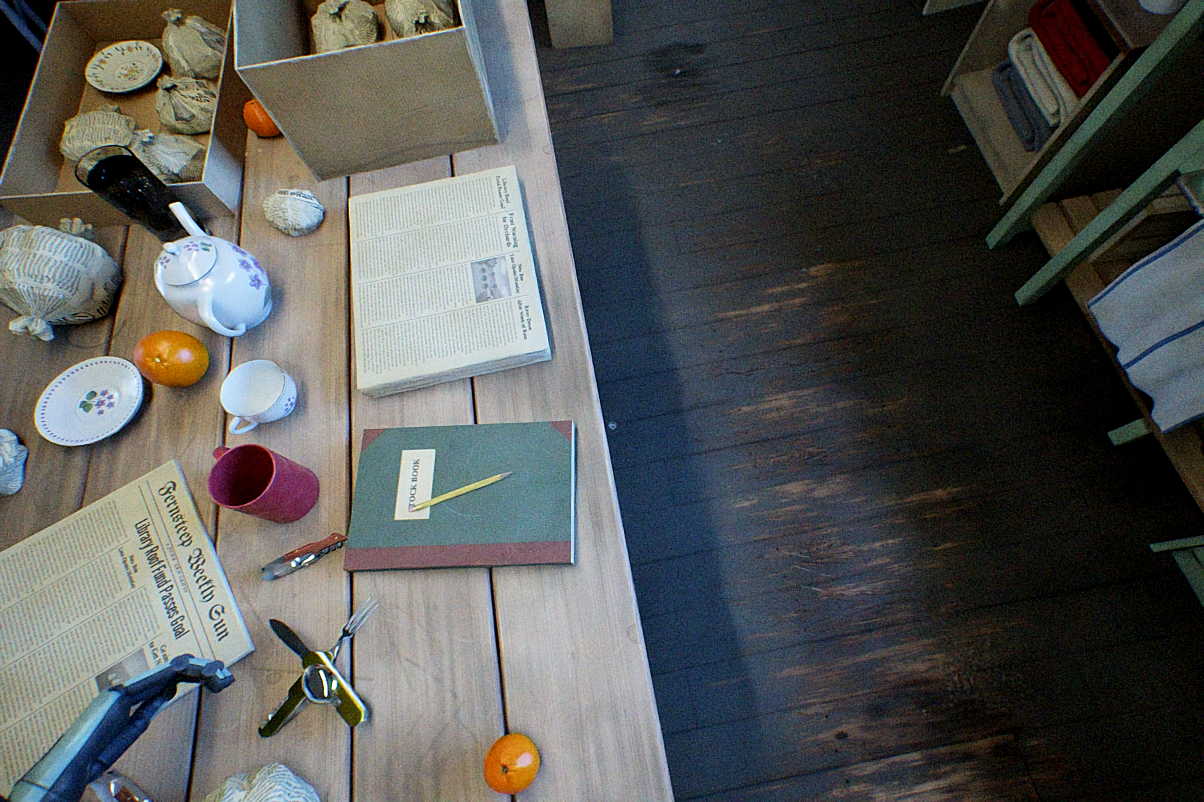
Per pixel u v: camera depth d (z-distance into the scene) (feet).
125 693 1.844
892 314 5.743
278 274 2.982
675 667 4.626
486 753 2.141
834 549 4.923
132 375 2.725
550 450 2.495
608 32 7.188
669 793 2.076
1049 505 4.996
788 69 7.045
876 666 4.577
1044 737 4.368
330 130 2.941
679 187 6.434
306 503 2.458
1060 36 5.580
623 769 2.106
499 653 2.313
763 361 5.603
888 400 5.407
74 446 2.590
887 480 5.127
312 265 2.995
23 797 1.619
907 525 4.975
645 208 6.342
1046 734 4.374
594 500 2.479
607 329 5.796
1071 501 5.002
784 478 5.168
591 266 6.085
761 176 6.449
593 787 2.089
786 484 5.147
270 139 3.332
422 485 2.457
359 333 2.700
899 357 5.566
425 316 2.721
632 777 2.096
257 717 2.216
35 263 2.633
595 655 2.252
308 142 2.973
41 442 2.673
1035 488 5.054
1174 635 4.598
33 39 6.922
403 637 2.302
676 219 6.271
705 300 5.880
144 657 2.284
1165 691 4.461
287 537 2.470
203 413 2.702
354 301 2.767
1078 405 5.321
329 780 2.130
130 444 2.657
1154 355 4.262
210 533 2.490
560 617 2.309
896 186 6.328
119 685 1.846
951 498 5.047
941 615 4.699
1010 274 5.862
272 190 3.192
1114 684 4.484
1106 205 5.608
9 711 2.237
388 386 2.619
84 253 2.776
